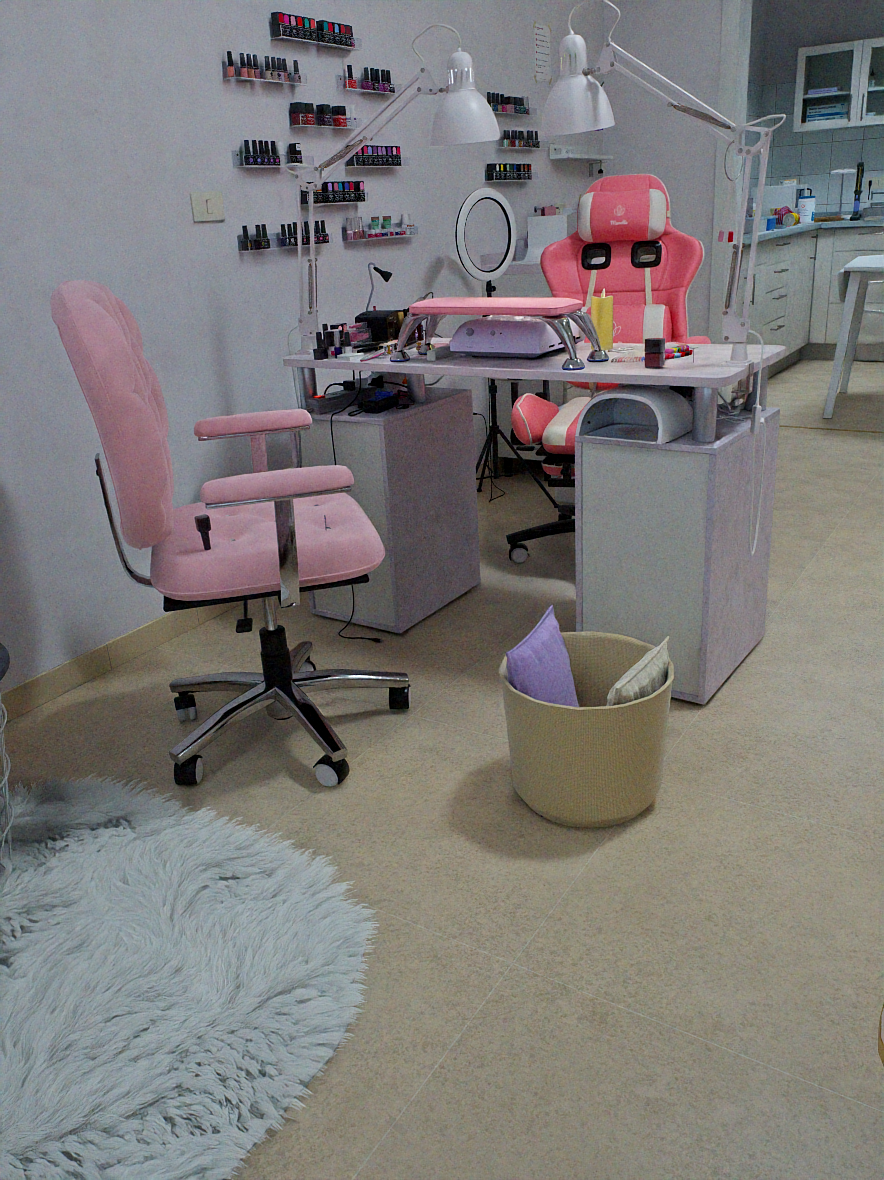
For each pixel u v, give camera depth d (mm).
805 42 6508
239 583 1856
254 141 2763
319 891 1678
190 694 2340
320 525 2042
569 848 1797
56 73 2251
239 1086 1323
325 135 3055
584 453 2217
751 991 1451
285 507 1770
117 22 2366
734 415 2303
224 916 1619
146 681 2560
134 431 1680
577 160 4541
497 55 3825
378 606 2748
